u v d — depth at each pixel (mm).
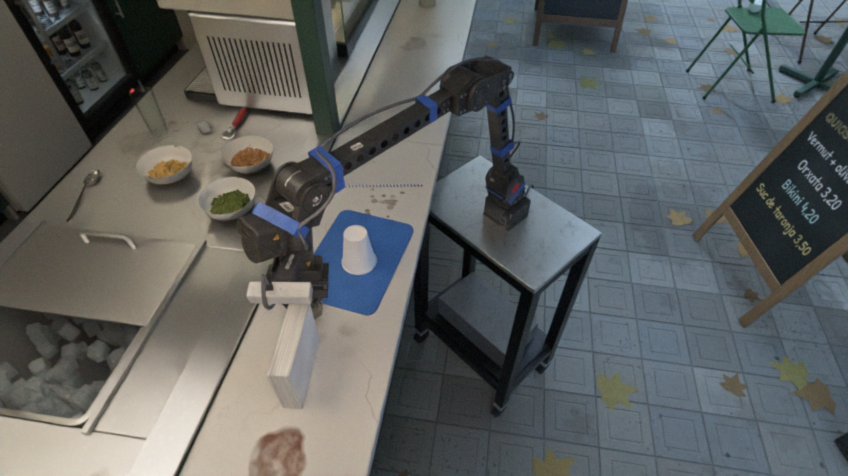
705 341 2133
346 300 1053
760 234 2154
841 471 1790
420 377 2002
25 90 2413
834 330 2181
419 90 1601
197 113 1584
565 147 3004
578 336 2139
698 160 2945
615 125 3161
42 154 2547
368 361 965
